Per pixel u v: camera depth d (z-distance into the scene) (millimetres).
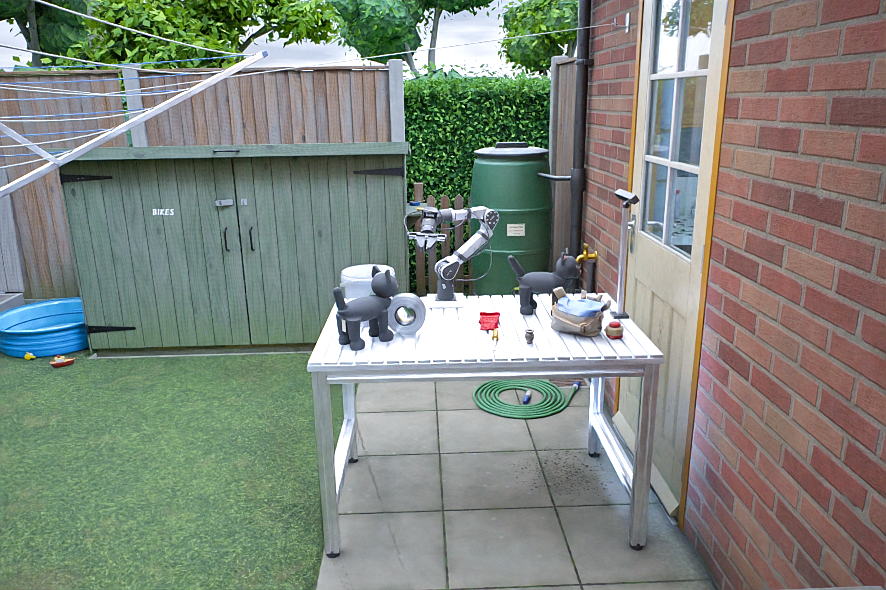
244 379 3986
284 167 4048
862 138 1448
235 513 2686
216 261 4196
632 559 2381
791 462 1763
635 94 2934
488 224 2729
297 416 3507
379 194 4113
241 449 3184
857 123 1463
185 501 2776
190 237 4148
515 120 5329
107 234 4125
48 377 4067
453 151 5381
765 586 1916
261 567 2375
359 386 3860
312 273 4238
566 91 4487
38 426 3448
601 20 3455
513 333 2424
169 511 2710
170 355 4386
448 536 2524
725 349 2131
